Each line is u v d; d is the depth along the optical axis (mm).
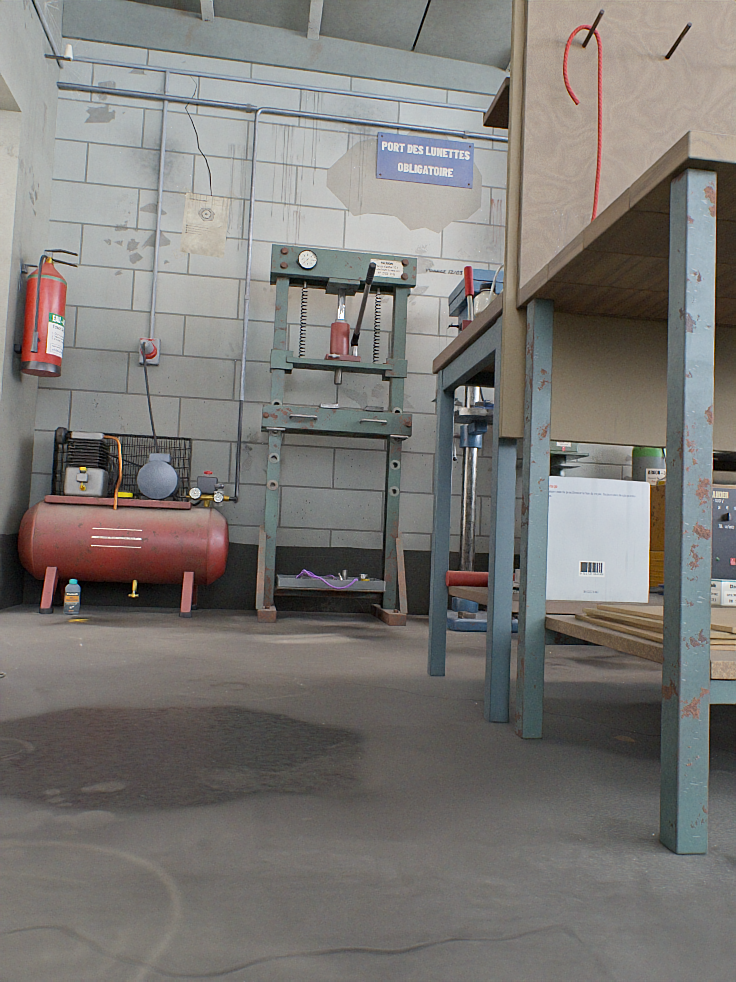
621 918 730
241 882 772
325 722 1470
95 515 3272
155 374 3700
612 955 662
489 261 3980
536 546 1428
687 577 911
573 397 1541
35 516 3225
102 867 794
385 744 1327
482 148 4010
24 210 3290
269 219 3824
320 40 3892
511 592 1550
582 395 1544
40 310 3216
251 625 3051
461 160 3982
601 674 2191
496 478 1564
